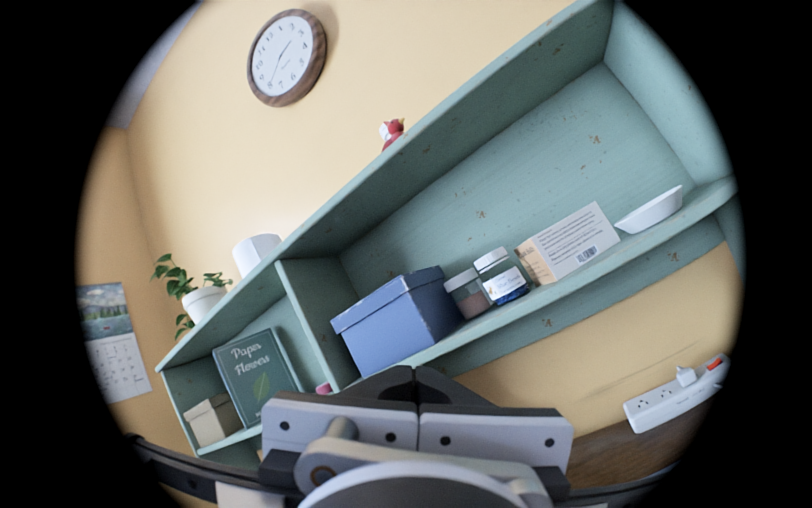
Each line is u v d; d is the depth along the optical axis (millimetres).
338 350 507
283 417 75
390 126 466
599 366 477
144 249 1123
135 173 1197
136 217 1151
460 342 379
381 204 520
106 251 978
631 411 398
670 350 428
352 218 511
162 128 1064
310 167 721
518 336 498
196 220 956
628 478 314
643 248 287
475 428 75
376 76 630
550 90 435
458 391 118
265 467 67
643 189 407
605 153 426
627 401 427
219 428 664
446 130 401
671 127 354
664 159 391
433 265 557
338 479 51
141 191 1164
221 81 875
